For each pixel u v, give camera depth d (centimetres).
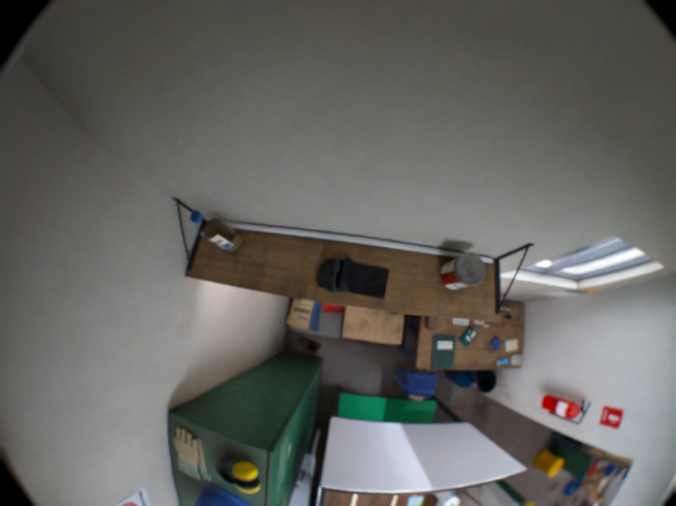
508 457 77.9
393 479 73.3
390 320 180.6
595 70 7.4
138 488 26.6
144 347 50.8
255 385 110.9
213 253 73.1
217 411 70.3
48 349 15.9
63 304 22.6
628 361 52.8
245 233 75.2
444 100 21.2
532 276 96.6
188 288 74.7
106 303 36.8
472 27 11.0
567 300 121.2
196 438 53.2
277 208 60.3
